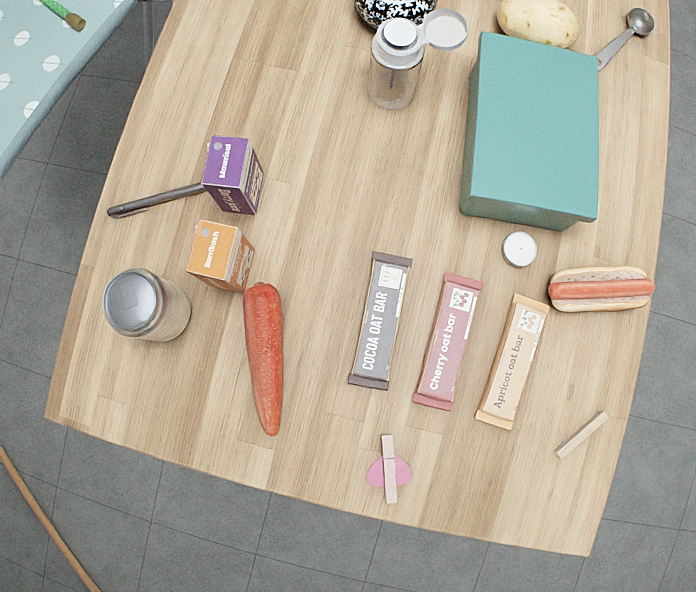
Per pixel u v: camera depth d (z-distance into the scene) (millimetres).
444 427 625
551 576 1465
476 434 623
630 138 651
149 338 571
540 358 629
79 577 1497
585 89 567
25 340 1568
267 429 609
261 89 668
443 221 646
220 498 1513
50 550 1506
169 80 673
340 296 641
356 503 619
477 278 639
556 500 612
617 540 1468
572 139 562
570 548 606
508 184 559
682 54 1607
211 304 644
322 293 642
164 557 1499
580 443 618
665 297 1532
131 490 1520
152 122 667
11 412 1549
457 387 628
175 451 629
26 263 1591
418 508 617
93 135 1623
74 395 638
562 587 1460
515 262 628
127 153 665
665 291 1534
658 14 669
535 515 612
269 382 604
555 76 569
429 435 624
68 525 1513
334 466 624
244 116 665
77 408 637
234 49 674
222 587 1487
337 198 652
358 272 643
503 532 611
